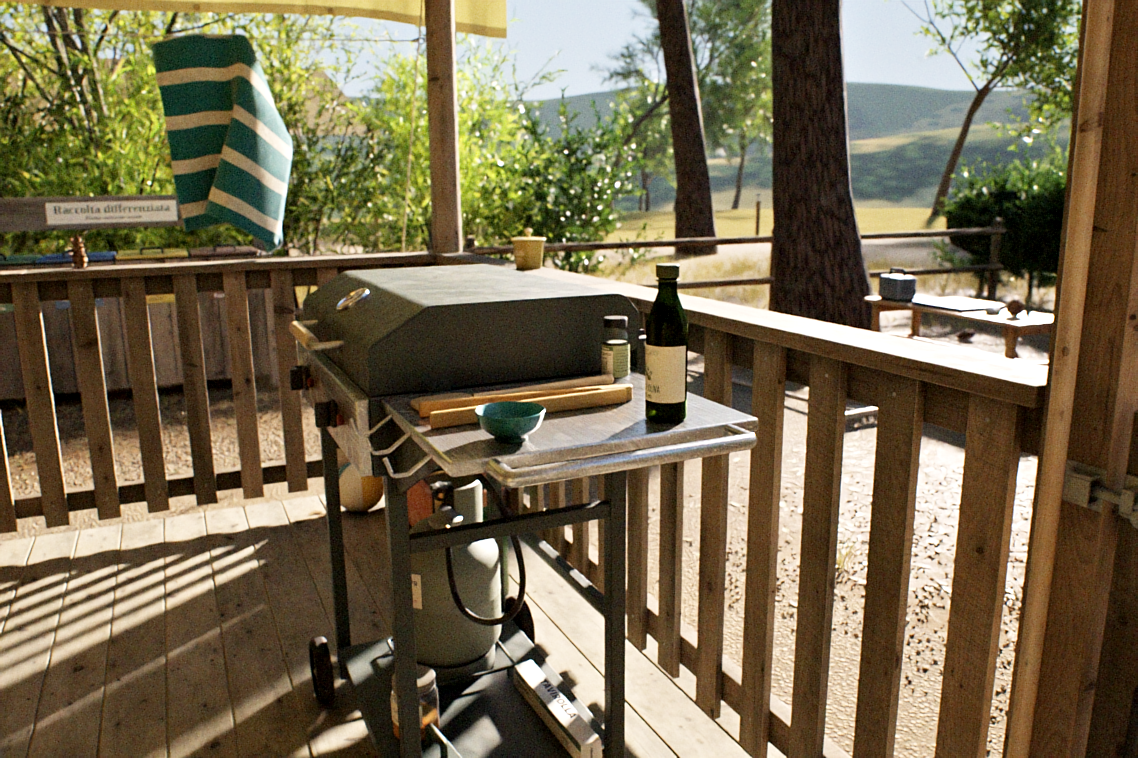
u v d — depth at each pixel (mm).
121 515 2932
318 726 1891
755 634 1621
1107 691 987
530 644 1981
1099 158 929
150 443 2923
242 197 2829
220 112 2855
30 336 2711
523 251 2510
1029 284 8928
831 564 1417
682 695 1999
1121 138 904
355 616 2387
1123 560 956
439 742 1518
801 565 1478
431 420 1090
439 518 1732
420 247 8760
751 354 1580
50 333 4648
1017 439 1076
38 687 2035
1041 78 28718
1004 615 2343
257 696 2005
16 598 2491
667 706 1957
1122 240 915
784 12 5857
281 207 2966
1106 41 876
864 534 2916
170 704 1972
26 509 2812
